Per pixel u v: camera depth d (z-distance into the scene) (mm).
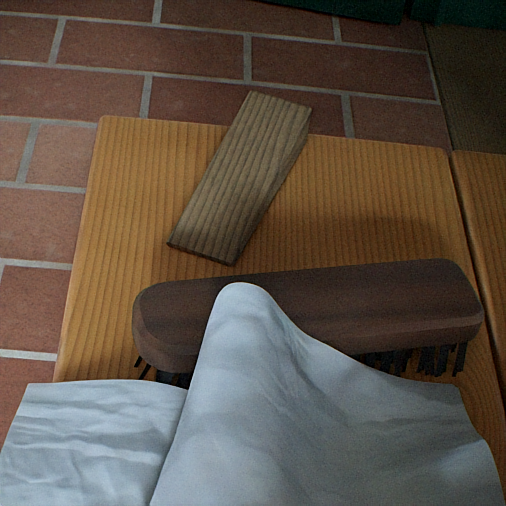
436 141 1452
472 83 1567
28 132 1393
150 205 576
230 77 1521
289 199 589
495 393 500
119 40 1570
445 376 505
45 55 1527
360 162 619
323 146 627
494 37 1674
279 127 595
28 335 1137
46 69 1501
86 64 1517
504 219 593
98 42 1562
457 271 497
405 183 609
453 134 1466
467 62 1609
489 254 571
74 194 1308
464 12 1667
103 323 512
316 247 563
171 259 547
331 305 474
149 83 1496
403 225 582
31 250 1230
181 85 1496
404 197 599
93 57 1532
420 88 1544
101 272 536
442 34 1664
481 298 554
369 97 1514
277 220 576
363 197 596
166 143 617
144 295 469
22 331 1140
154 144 615
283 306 471
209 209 563
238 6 1672
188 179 595
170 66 1530
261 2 1688
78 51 1540
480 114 1509
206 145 619
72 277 535
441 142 1451
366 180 608
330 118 1469
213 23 1628
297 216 579
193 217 560
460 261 565
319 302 475
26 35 1563
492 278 557
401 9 1628
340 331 464
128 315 517
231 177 575
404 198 599
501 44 1660
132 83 1491
